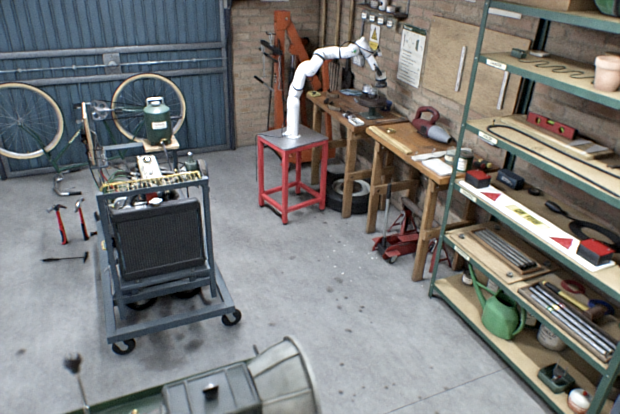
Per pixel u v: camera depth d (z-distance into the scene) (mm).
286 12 4425
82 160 4736
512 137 2480
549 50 2597
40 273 3325
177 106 4883
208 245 2681
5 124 4325
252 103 5208
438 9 3354
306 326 2968
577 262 2160
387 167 4007
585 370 2582
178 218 2547
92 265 3423
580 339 2214
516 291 2539
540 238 2323
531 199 2670
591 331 2274
